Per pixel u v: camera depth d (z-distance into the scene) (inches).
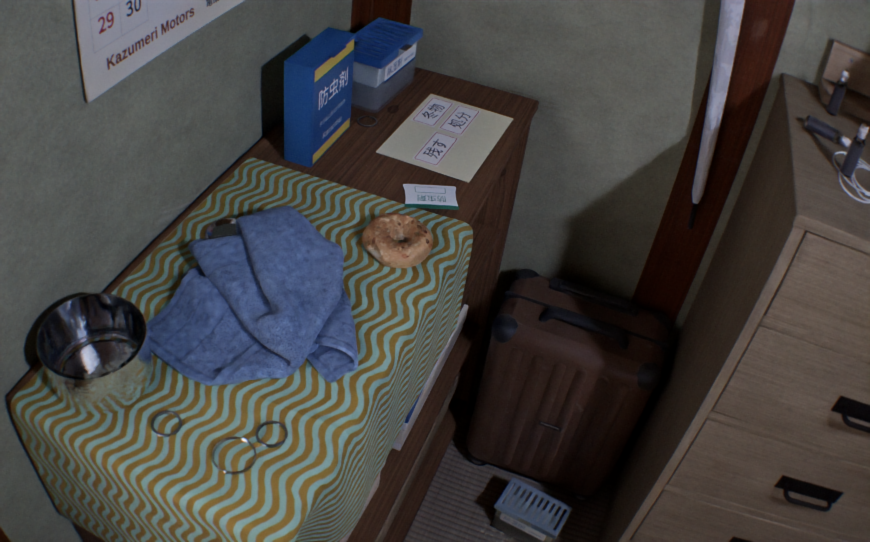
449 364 60.90
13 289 27.44
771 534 46.19
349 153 43.80
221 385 30.10
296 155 42.15
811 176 35.07
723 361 39.55
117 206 33.04
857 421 37.87
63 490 30.92
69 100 27.44
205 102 37.50
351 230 38.44
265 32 40.89
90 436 27.19
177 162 36.85
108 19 27.44
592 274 61.04
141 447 27.24
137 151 33.21
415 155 44.12
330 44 40.59
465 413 72.57
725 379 39.79
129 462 26.61
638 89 50.18
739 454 42.81
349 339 31.79
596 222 57.95
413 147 44.80
